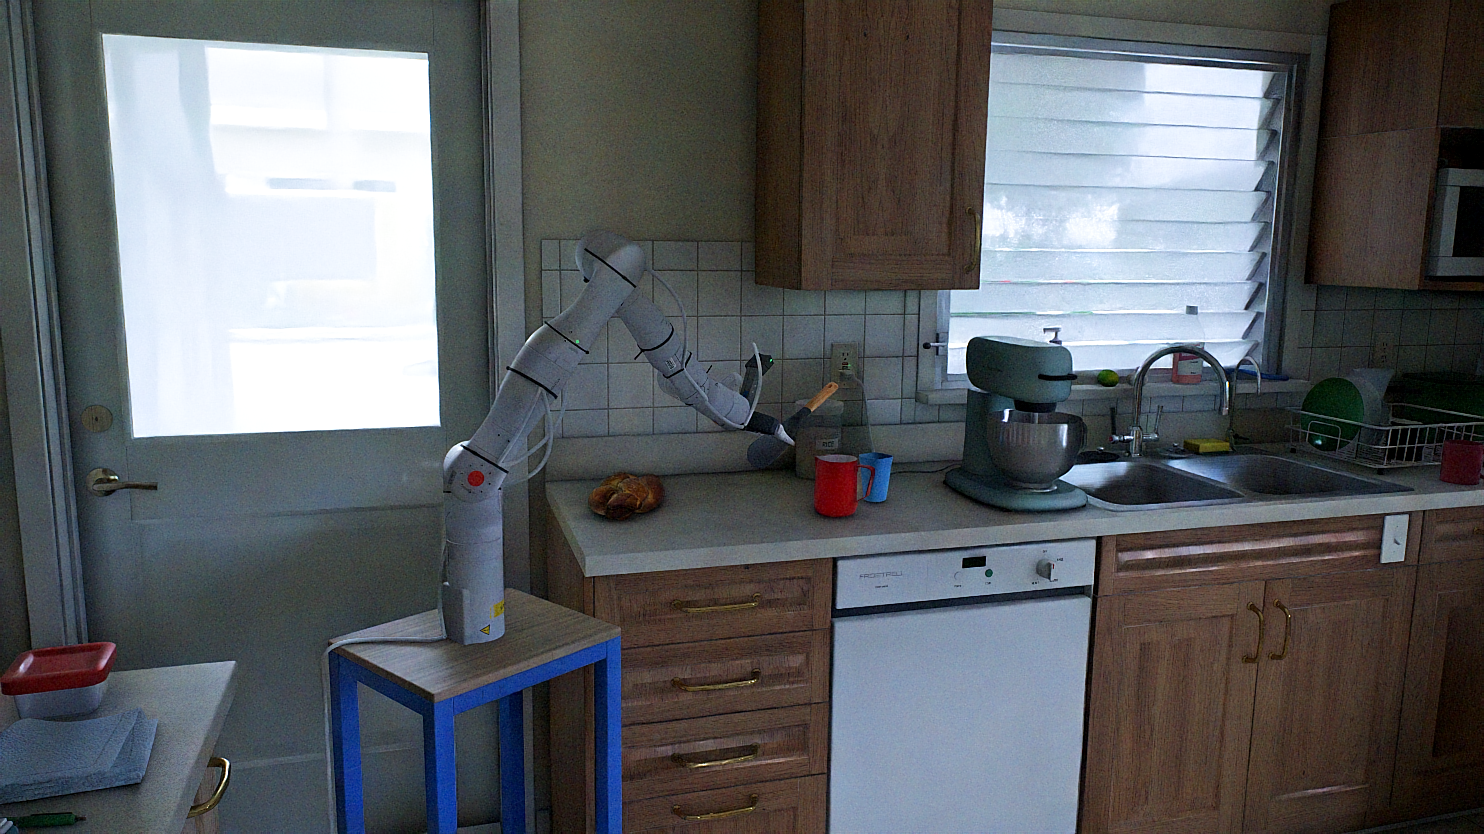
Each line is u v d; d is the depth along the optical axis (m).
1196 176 2.902
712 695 2.053
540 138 2.372
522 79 2.341
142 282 2.290
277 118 2.316
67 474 2.255
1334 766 2.557
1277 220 2.996
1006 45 2.675
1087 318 2.870
